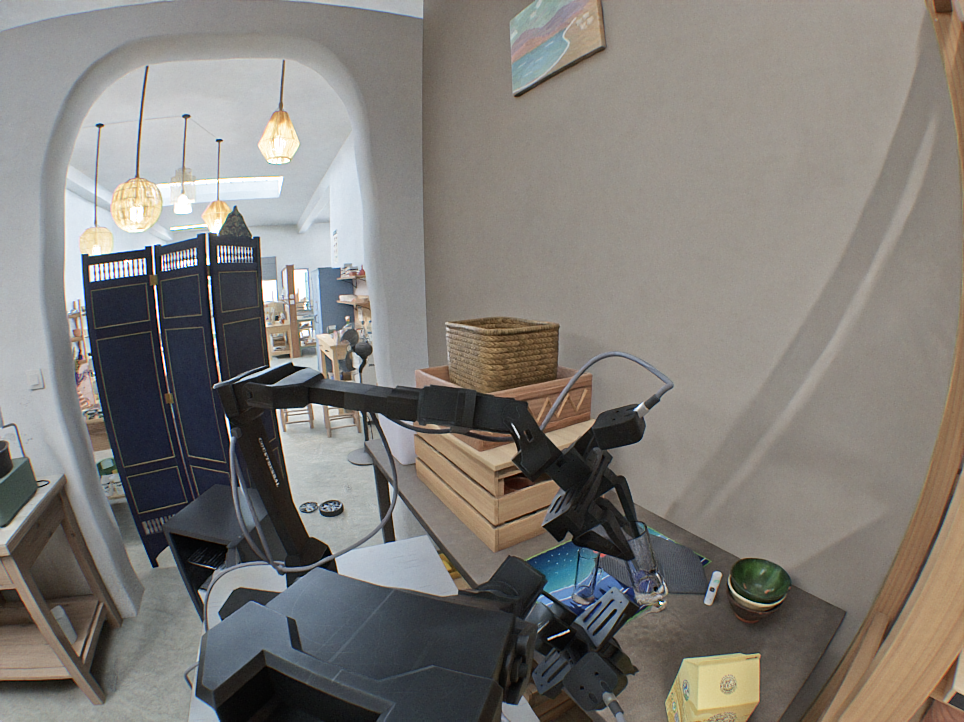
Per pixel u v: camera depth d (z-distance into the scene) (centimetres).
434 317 192.9
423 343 204.0
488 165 134.8
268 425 219.4
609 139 87.3
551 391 87.3
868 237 44.2
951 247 32.6
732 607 55.5
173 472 193.5
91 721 83.5
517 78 109.1
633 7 69.7
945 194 31.5
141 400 177.7
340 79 161.6
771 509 65.1
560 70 94.2
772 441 64.6
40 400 115.2
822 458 55.8
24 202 96.1
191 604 166.1
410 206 186.0
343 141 561.8
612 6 74.4
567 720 86.8
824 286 52.6
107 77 109.7
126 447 174.3
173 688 114.5
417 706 8.6
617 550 42.0
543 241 116.1
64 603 120.5
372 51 157.6
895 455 44.0
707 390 76.6
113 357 164.6
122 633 134.1
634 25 71.3
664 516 89.5
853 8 32.5
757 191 59.7
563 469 43.7
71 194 424.6
